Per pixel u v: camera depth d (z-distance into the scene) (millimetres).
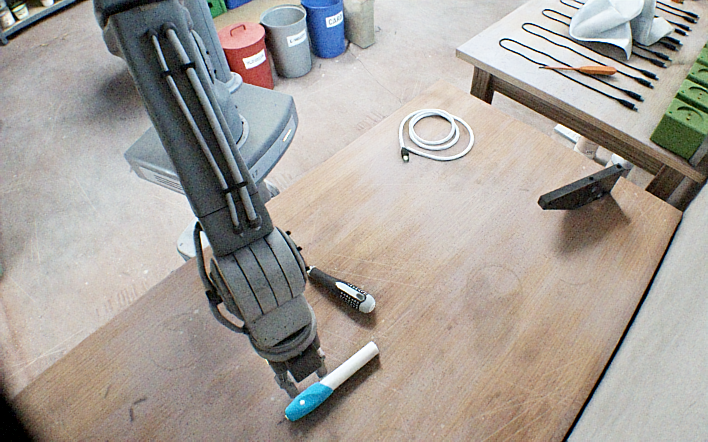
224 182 315
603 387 507
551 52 956
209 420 493
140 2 292
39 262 1500
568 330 583
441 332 580
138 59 291
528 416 506
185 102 308
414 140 828
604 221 711
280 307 371
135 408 494
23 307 1367
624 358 508
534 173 783
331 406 512
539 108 950
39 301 1390
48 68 2409
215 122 312
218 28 2233
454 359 555
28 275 1457
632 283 632
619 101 832
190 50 311
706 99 753
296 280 342
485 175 777
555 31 1021
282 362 402
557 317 596
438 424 500
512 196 745
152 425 482
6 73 2396
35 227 1610
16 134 1999
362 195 740
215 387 521
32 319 1340
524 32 1013
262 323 362
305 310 385
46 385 498
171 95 303
